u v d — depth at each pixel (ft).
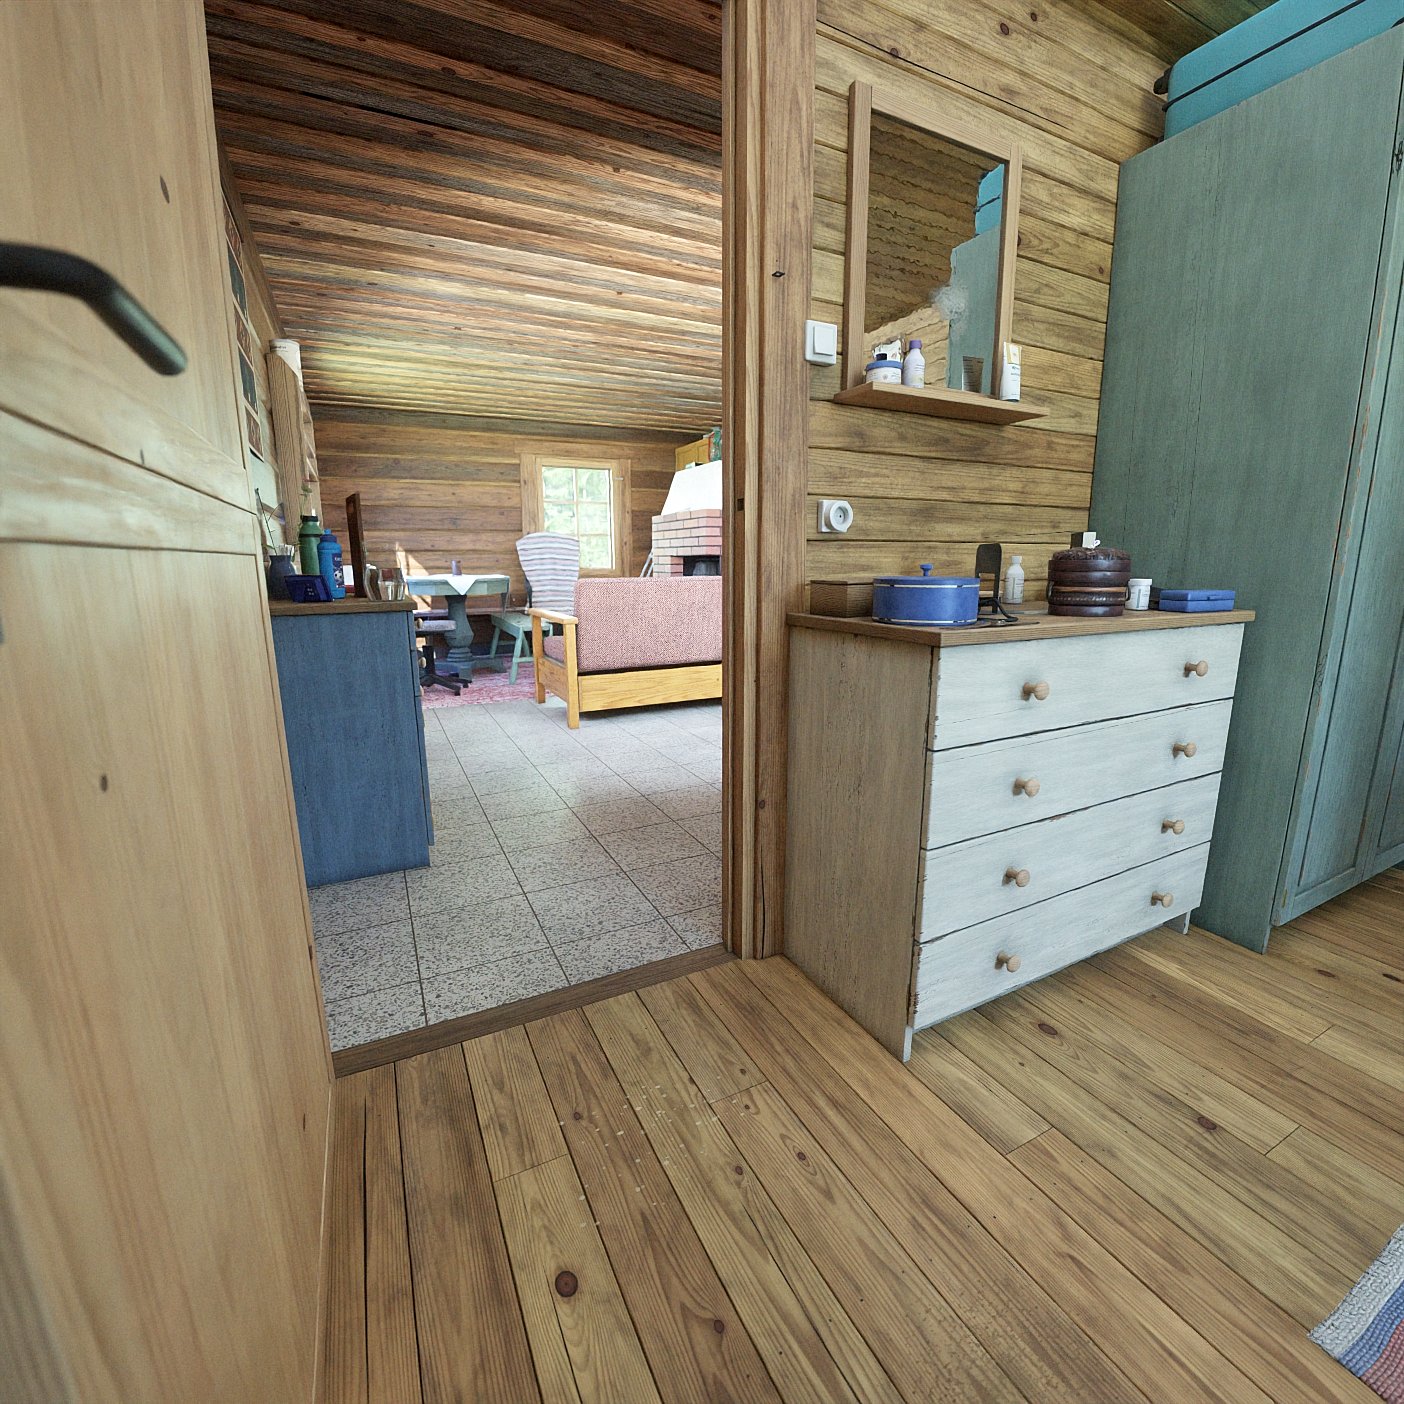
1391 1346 2.489
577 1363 2.531
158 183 1.928
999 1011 4.564
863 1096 3.847
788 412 4.456
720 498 17.703
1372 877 6.368
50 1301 0.821
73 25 1.331
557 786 9.223
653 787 9.166
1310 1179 3.240
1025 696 3.908
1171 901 4.886
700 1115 3.723
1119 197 5.546
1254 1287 2.756
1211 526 5.202
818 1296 2.772
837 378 4.649
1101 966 5.051
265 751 2.879
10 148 1.039
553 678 13.299
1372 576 4.745
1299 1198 3.143
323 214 8.386
